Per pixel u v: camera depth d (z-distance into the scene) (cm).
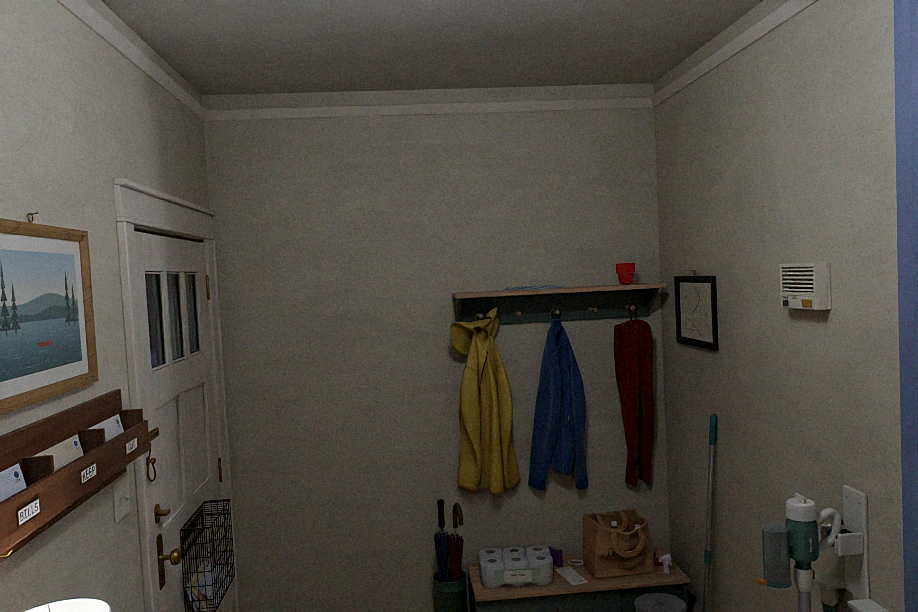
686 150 319.4
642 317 359.3
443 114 345.8
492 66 311.6
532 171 351.0
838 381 218.1
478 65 309.0
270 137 339.2
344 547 351.4
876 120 195.1
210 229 330.6
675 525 356.8
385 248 346.4
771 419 258.6
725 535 301.3
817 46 219.7
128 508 219.0
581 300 354.5
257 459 345.7
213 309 328.5
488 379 344.4
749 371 272.9
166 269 269.5
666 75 337.5
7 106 163.0
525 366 355.2
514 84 343.4
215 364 327.7
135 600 222.3
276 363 344.3
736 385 284.0
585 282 355.9
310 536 349.7
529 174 350.9
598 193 354.4
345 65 299.6
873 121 196.3
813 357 230.4
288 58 286.6
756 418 269.5
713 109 291.1
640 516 364.1
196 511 288.6
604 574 329.2
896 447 194.2
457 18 251.0
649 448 354.8
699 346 312.3
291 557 349.3
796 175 234.5
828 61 214.6
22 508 142.9
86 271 195.8
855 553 208.2
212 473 318.4
